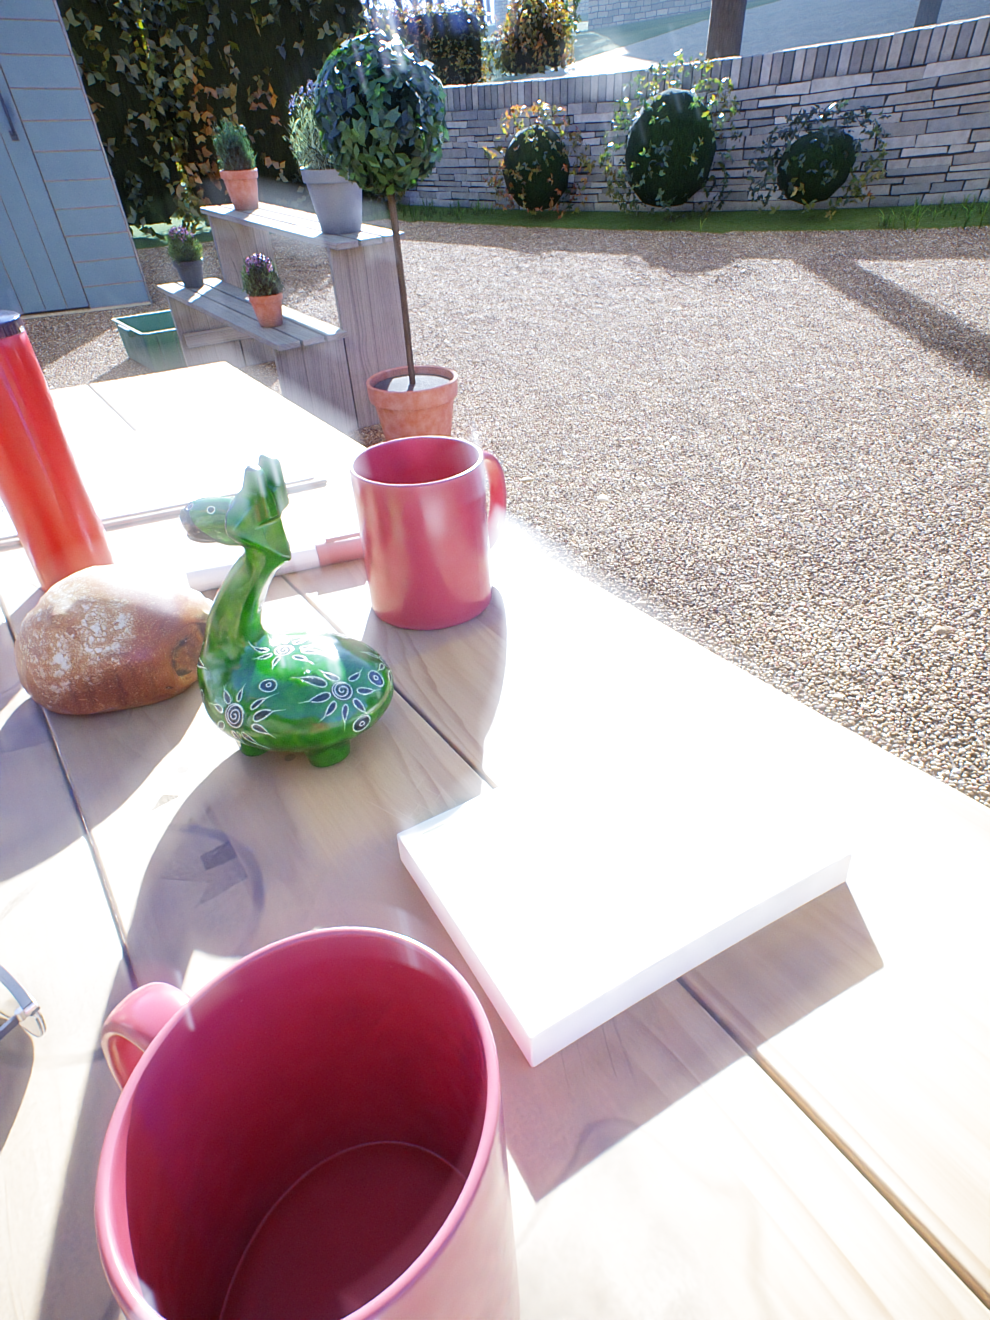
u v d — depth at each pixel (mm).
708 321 4115
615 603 528
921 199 5906
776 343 3704
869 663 1726
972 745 1513
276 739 390
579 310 4552
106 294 5169
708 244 5731
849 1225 247
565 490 2582
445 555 489
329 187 2861
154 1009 216
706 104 6505
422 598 502
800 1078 278
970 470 2455
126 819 396
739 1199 252
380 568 502
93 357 4268
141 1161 191
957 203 5789
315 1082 244
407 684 470
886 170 5972
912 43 5676
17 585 602
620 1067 282
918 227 5356
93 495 719
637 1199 253
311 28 7582
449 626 516
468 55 18877
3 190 4754
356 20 7771
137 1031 213
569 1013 281
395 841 370
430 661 488
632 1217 249
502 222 7327
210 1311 231
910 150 5840
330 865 362
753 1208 250
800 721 421
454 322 4563
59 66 4679
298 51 7585
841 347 3550
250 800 399
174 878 363
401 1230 247
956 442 2627
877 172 5559
